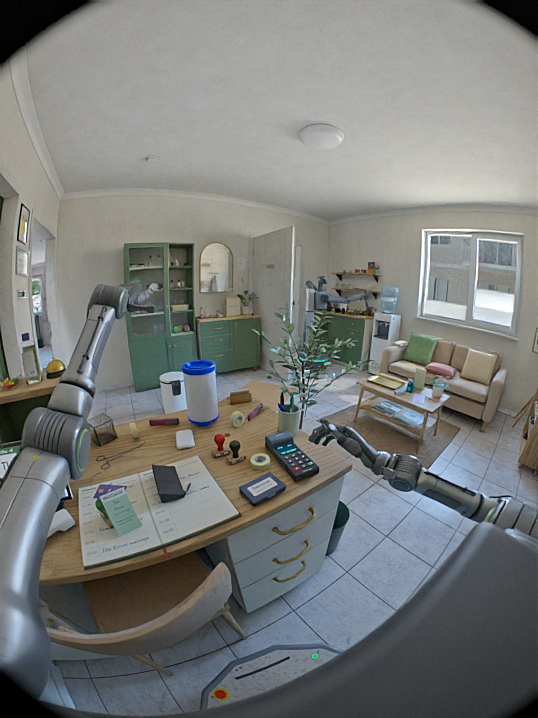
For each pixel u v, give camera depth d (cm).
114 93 62.5
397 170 191.7
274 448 72.0
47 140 72.6
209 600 28.6
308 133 141.6
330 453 74.0
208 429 84.6
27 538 11.5
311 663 38.7
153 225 262.8
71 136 85.0
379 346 359.4
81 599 38.8
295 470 62.4
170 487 51.1
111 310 42.9
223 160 194.5
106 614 32.1
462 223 243.9
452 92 60.9
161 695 24.6
